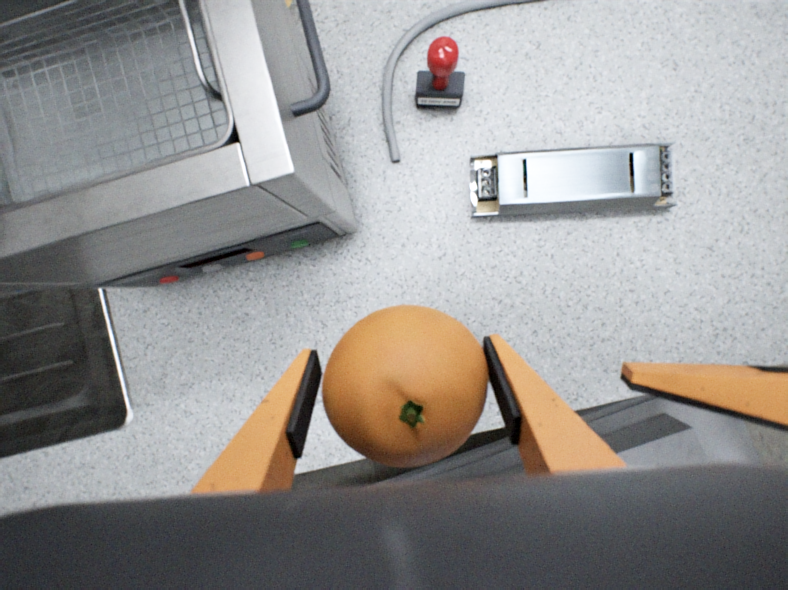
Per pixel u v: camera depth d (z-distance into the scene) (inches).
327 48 15.09
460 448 49.46
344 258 14.97
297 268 15.13
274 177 6.92
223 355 15.36
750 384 2.97
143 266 11.35
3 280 9.04
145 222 7.63
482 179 13.92
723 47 13.86
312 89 12.32
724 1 13.87
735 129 13.81
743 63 13.80
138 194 7.12
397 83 14.84
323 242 15.05
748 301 13.74
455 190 14.63
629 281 14.08
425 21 14.41
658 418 38.79
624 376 3.55
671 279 13.96
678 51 13.99
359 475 50.54
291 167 6.89
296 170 7.38
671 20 14.02
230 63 6.99
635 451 35.69
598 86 14.22
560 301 14.28
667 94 14.01
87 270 10.10
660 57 14.04
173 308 15.55
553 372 14.28
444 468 41.60
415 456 3.73
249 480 2.91
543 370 14.31
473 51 14.61
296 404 3.76
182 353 15.50
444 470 41.60
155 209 7.09
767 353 13.67
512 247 14.44
